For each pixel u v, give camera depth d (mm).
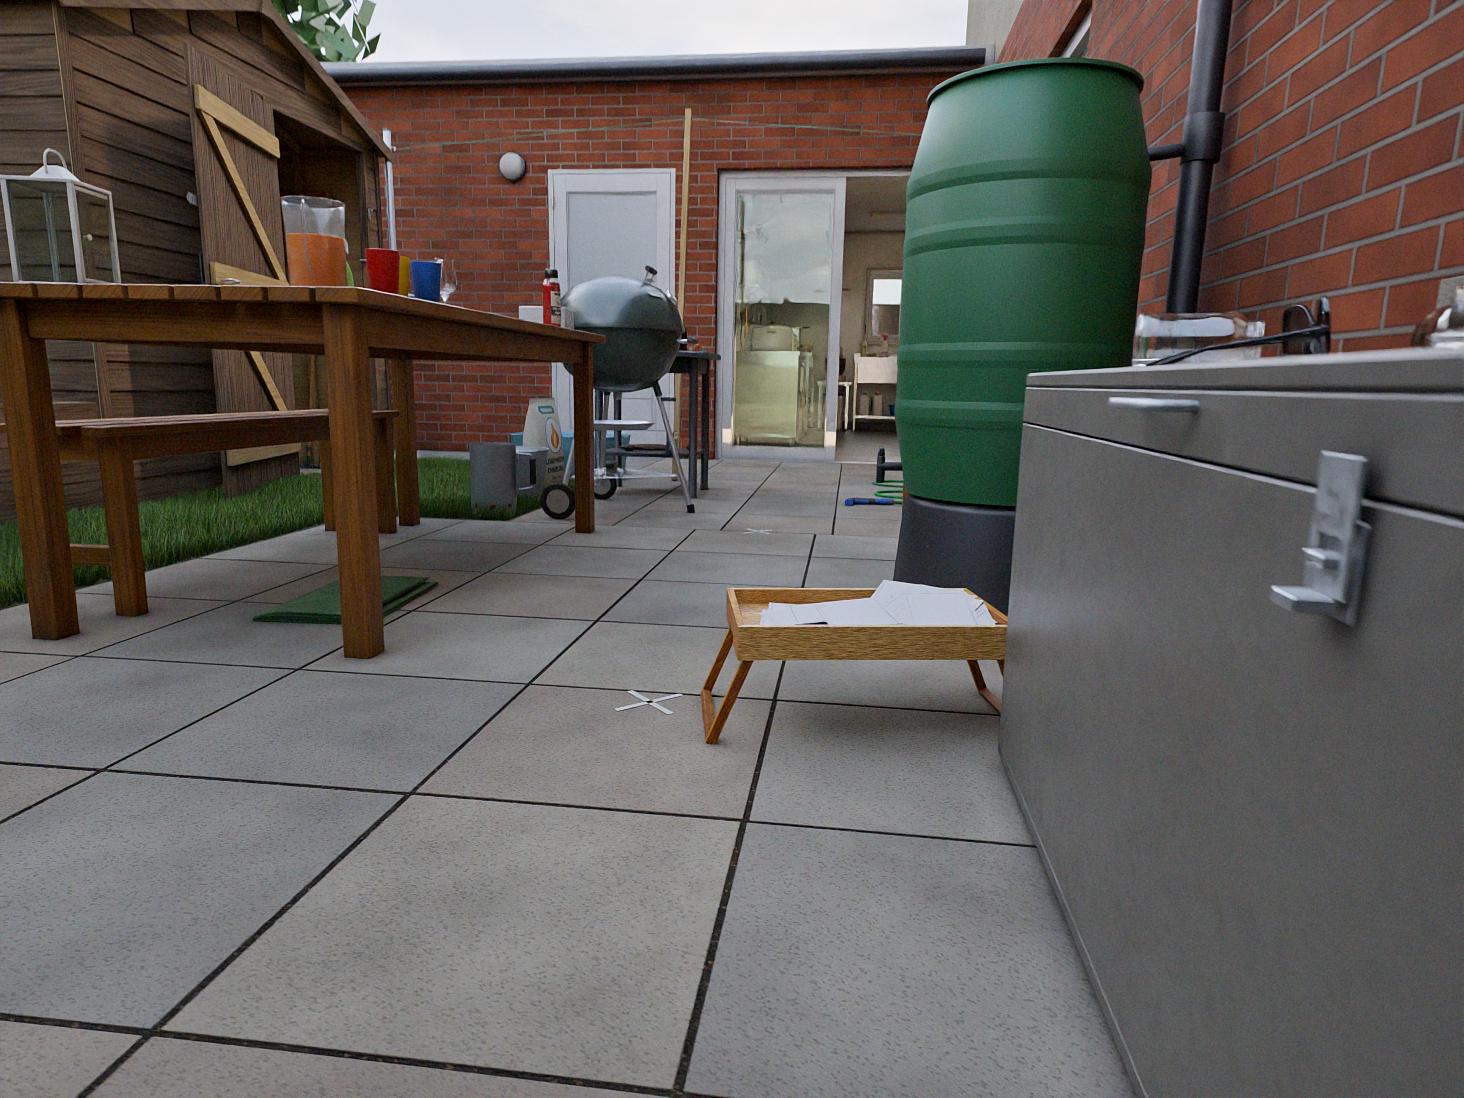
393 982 857
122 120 3541
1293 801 487
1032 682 1149
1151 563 724
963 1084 746
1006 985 869
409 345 1967
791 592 1634
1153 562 719
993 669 1831
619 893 1009
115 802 1205
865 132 6064
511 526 3470
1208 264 2118
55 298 1751
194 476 3987
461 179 6490
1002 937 944
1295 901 482
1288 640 499
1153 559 720
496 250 6546
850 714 1566
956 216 1967
